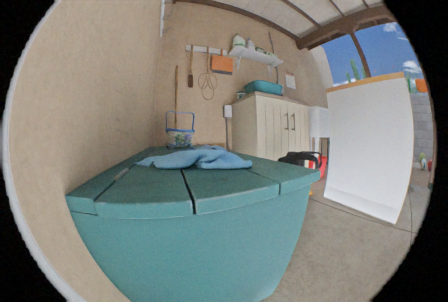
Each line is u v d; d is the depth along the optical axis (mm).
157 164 277
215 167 265
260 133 1093
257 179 201
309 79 2046
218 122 1491
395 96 255
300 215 214
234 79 1531
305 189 211
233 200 152
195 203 138
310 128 1364
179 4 1201
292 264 373
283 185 178
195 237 147
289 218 202
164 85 1276
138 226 123
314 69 2130
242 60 1557
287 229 204
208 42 1395
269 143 1130
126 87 371
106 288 71
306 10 1125
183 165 272
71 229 77
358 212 536
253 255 182
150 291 121
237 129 1405
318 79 2172
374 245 201
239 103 1334
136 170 252
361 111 567
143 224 125
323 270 269
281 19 1548
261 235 182
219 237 158
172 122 1330
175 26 1237
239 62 1503
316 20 1256
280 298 215
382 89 351
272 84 1189
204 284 155
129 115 438
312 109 1299
